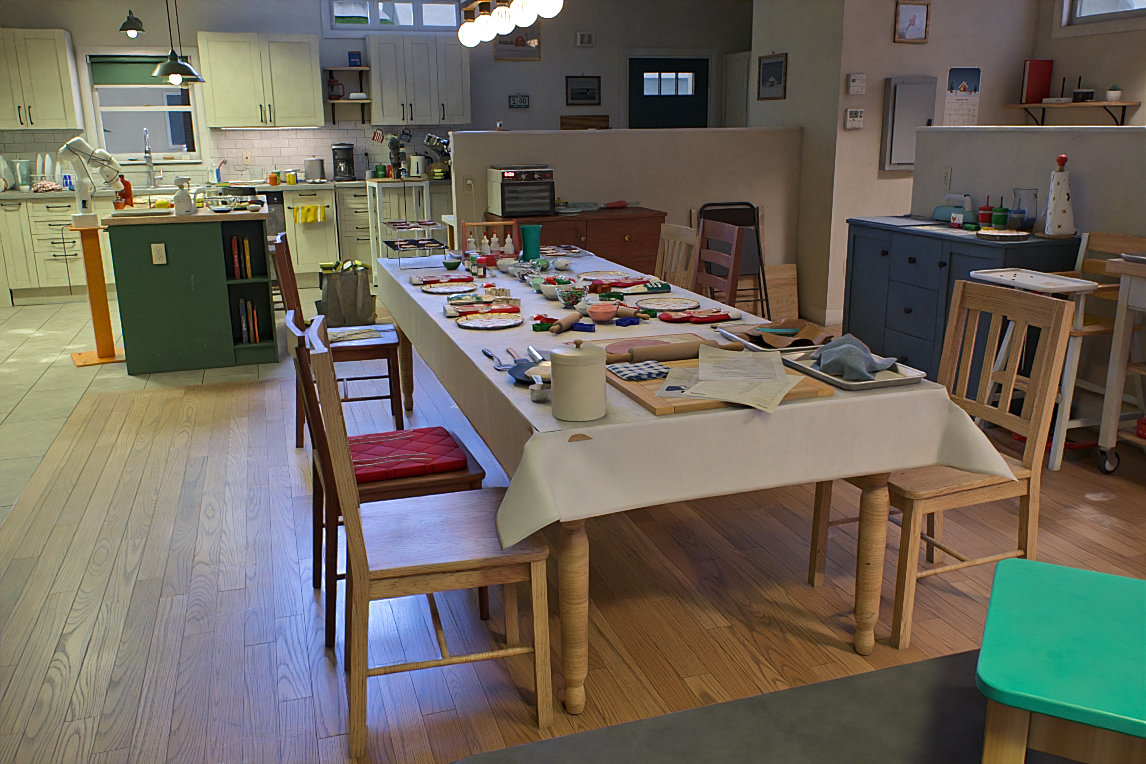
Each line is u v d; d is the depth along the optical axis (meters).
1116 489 3.664
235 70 8.052
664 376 2.355
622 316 3.152
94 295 5.841
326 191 8.260
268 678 2.478
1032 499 2.633
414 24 8.783
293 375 5.502
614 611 2.796
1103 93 6.127
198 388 5.252
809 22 6.505
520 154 6.134
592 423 2.060
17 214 7.587
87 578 3.043
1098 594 1.026
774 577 2.992
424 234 8.739
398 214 8.622
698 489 2.161
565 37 9.167
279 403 4.947
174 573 3.069
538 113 9.264
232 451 4.221
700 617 2.756
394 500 2.451
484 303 3.459
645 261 6.065
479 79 9.014
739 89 9.448
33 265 7.702
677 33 9.498
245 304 5.879
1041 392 2.573
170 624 2.754
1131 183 4.048
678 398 2.175
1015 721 0.874
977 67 6.524
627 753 1.042
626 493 2.103
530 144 6.139
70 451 4.248
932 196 5.252
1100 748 0.855
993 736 0.887
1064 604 1.006
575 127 9.397
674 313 3.127
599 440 2.057
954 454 2.319
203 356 5.654
